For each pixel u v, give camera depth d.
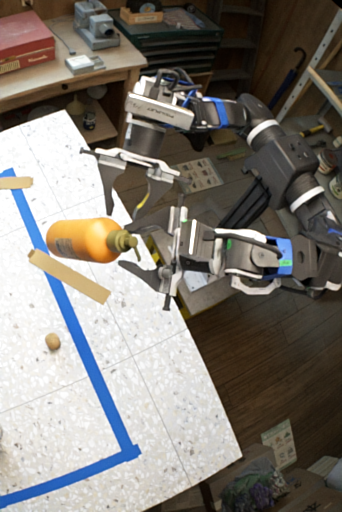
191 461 0.885
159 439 0.907
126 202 1.927
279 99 1.779
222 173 1.980
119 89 1.719
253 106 0.644
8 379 0.959
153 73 1.613
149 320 0.996
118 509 0.852
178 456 0.891
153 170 0.500
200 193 1.941
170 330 0.987
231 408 1.624
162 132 0.463
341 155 1.366
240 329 1.731
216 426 0.909
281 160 0.610
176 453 0.893
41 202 1.098
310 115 1.484
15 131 1.178
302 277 0.410
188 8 1.356
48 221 1.080
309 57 1.303
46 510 0.855
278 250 0.366
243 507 1.166
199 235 0.393
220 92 2.182
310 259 0.413
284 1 1.164
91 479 0.880
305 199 0.604
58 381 0.956
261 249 0.398
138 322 0.995
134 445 0.904
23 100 1.307
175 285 0.493
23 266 1.044
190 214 1.897
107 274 1.033
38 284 1.029
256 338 1.715
